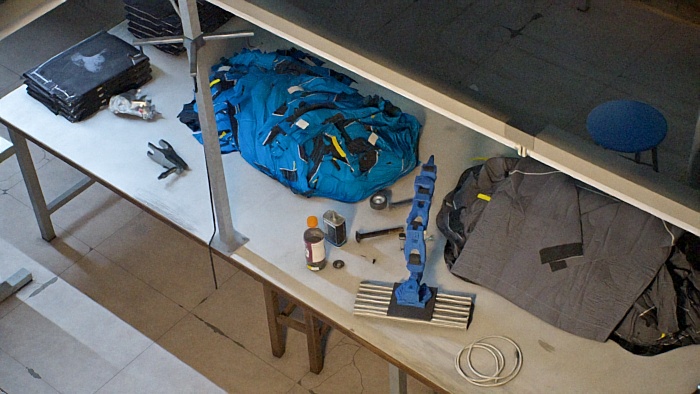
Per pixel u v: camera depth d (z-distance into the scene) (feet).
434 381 11.812
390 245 13.138
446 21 19.837
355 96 14.929
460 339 12.166
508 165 13.300
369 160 13.766
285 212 13.584
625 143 15.327
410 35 19.622
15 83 19.220
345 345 15.129
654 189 8.728
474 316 12.369
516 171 13.013
